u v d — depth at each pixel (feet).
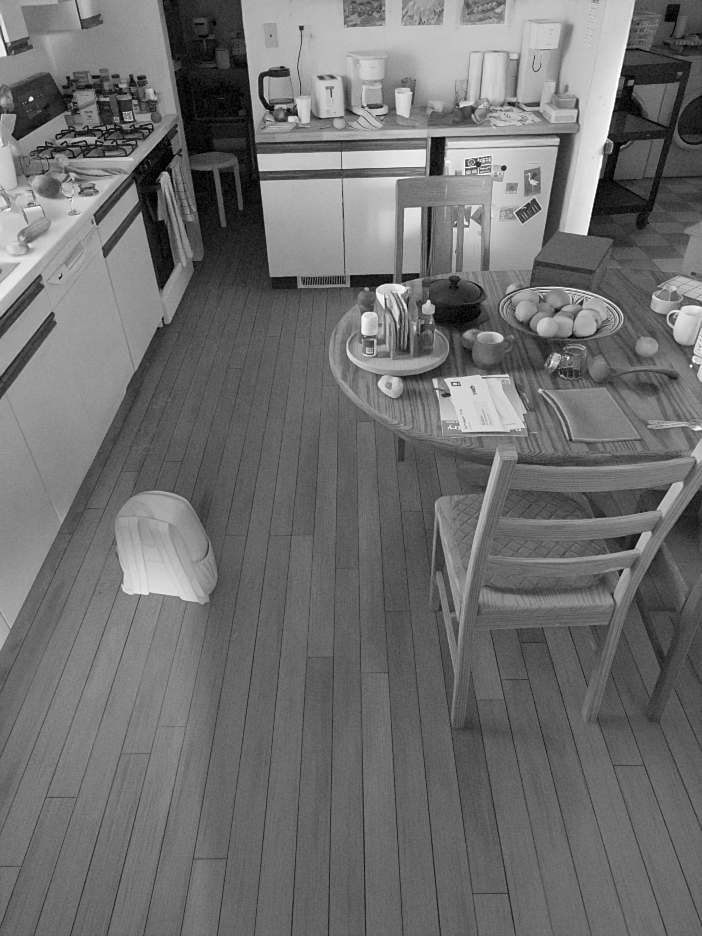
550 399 5.615
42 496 7.233
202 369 11.120
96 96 12.311
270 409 10.120
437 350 6.219
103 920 4.883
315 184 12.025
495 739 5.893
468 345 6.310
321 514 8.250
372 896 4.957
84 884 5.073
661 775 5.604
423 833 5.294
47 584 7.468
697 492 6.141
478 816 5.385
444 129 11.414
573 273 6.909
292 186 12.048
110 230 9.413
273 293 13.423
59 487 7.649
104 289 9.178
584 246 7.298
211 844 5.273
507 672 6.422
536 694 6.229
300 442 9.438
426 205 8.355
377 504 8.366
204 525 8.152
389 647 6.684
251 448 9.358
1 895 5.030
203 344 11.808
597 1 10.520
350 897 4.956
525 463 5.473
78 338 8.284
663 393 5.745
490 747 5.837
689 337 6.260
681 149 18.219
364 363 6.014
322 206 12.274
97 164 10.155
